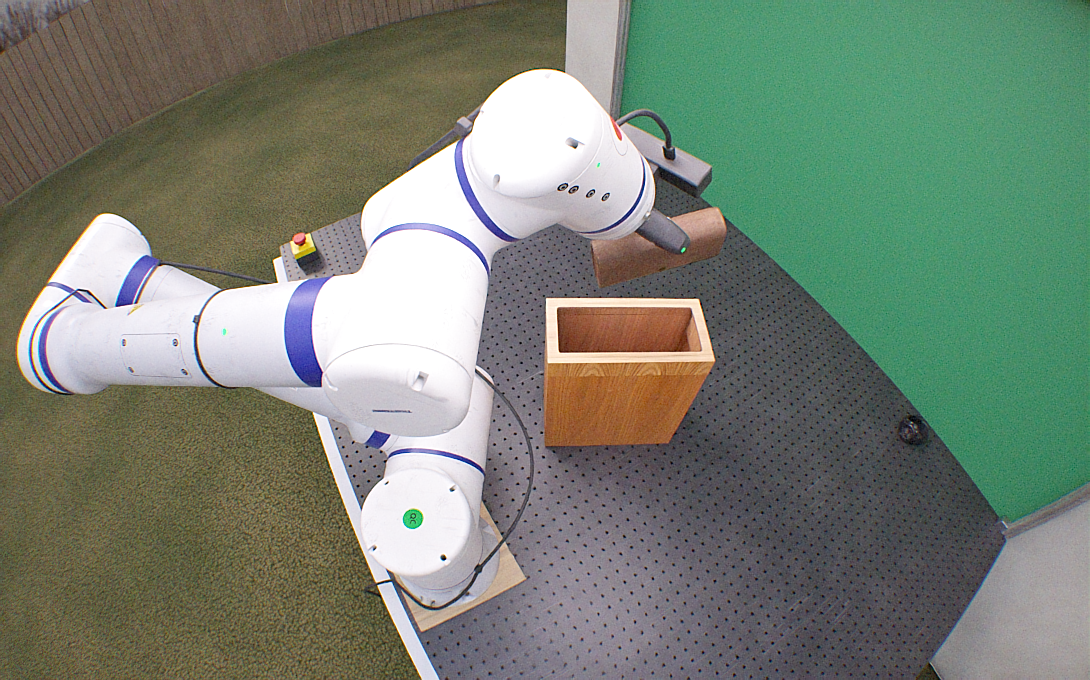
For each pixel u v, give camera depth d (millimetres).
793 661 693
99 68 3247
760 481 919
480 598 794
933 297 854
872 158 865
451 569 610
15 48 2414
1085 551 572
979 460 833
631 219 406
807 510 873
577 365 728
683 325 846
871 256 982
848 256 1050
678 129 1419
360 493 923
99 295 475
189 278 570
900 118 752
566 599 800
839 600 752
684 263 657
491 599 802
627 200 375
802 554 818
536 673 720
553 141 293
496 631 766
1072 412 567
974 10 481
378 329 276
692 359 722
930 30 586
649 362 722
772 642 727
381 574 828
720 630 747
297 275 1295
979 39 504
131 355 347
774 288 1239
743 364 1093
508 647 749
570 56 1847
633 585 811
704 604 780
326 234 1396
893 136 789
